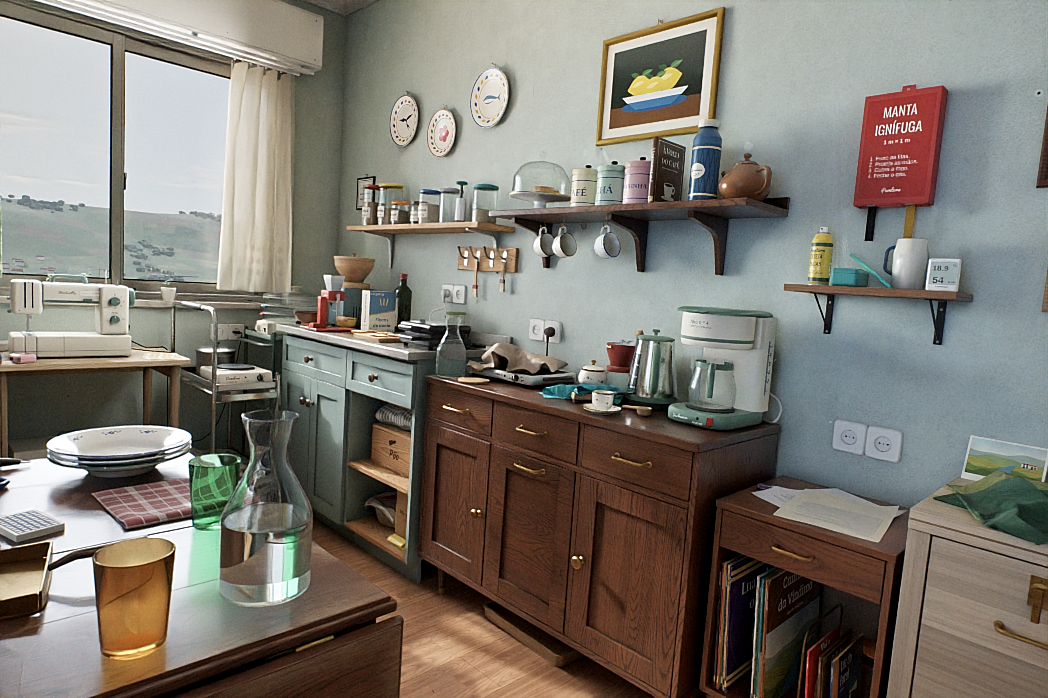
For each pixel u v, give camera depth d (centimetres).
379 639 75.3
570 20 237.0
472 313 280.3
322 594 78.1
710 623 156.6
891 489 163.3
